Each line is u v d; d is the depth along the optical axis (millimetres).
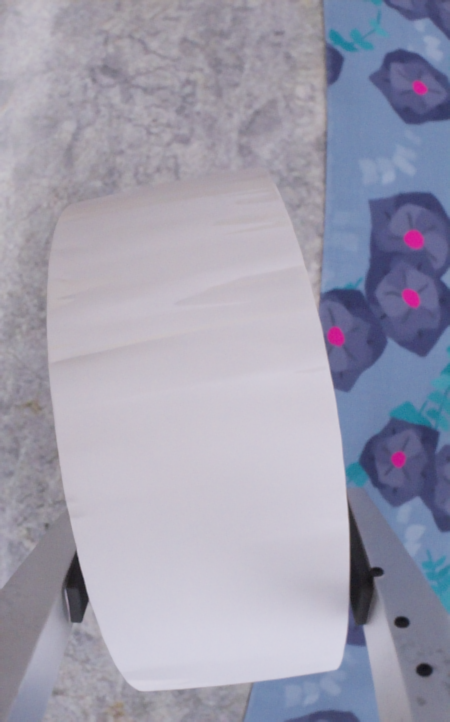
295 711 198
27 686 78
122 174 199
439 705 61
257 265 90
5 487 219
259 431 86
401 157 172
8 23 203
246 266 91
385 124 172
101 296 97
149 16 190
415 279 176
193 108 190
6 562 222
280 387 85
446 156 168
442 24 159
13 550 220
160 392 90
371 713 191
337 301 184
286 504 86
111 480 92
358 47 171
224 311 89
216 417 88
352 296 183
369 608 89
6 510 220
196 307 91
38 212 207
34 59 202
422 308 177
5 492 219
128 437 91
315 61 177
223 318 89
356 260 181
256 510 87
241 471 87
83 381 94
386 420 183
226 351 88
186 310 91
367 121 174
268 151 185
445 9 157
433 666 67
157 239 99
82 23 196
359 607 89
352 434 187
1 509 220
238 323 88
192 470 89
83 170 202
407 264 176
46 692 87
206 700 207
